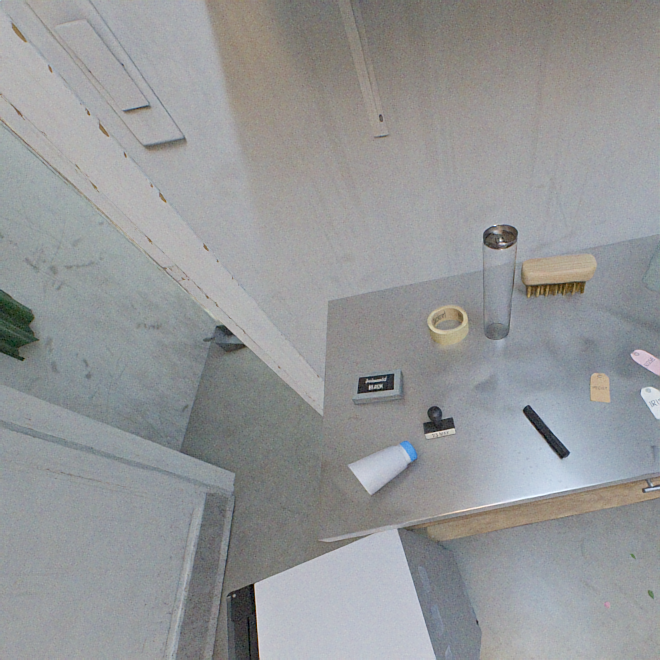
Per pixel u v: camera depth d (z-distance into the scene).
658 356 0.463
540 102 0.399
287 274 0.543
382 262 0.555
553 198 0.508
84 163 0.368
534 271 0.499
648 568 1.155
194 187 0.413
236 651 0.409
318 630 0.410
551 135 0.432
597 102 0.409
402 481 0.410
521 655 1.070
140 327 1.517
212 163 0.395
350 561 0.447
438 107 0.386
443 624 0.511
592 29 0.351
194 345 1.825
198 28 0.304
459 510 0.385
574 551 1.205
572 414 0.432
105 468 0.941
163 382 1.582
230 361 1.862
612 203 0.533
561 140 0.439
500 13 0.329
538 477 0.395
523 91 0.386
